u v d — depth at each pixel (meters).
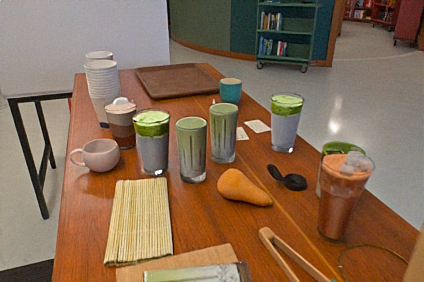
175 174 0.829
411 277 0.427
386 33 7.916
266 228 0.629
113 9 1.660
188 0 6.012
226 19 5.492
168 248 0.594
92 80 0.971
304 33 4.634
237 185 0.701
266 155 0.915
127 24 1.712
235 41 5.546
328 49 5.093
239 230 0.654
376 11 8.611
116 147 0.831
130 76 1.563
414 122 3.362
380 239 0.634
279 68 5.127
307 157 0.906
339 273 0.563
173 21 6.903
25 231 1.952
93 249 0.608
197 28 6.024
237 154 0.919
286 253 0.594
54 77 1.702
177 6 6.464
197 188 0.777
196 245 0.618
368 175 0.546
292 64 5.301
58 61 1.677
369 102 3.854
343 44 6.755
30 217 2.061
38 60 1.645
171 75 1.571
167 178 0.813
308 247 0.615
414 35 6.370
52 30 1.610
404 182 2.420
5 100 3.658
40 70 1.667
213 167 0.858
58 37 1.631
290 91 4.180
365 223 0.674
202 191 0.767
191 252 0.579
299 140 0.995
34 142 2.936
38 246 1.849
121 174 0.827
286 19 4.948
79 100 1.281
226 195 0.711
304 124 3.304
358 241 0.629
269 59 5.035
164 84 1.451
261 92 4.141
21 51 1.604
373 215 0.696
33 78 1.671
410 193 2.303
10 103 1.699
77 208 0.710
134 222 0.663
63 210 0.704
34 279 1.650
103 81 0.972
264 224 0.669
